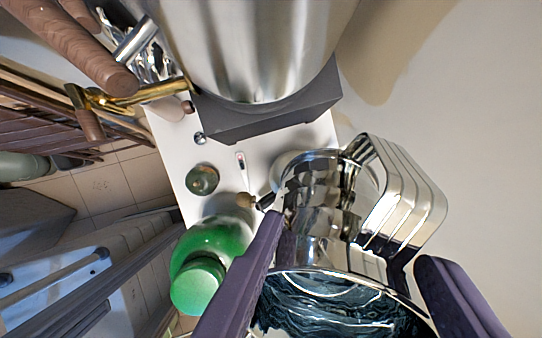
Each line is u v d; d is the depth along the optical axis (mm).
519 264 152
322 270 75
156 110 312
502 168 141
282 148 397
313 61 142
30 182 1205
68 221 1209
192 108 276
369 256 81
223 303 59
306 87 208
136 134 1187
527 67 120
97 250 625
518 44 122
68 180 1210
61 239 1254
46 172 1157
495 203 151
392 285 74
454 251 198
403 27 183
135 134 1187
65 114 715
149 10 88
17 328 412
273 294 149
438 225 74
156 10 85
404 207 74
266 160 399
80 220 1243
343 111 336
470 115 149
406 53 186
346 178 135
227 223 281
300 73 149
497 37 128
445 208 74
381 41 211
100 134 180
